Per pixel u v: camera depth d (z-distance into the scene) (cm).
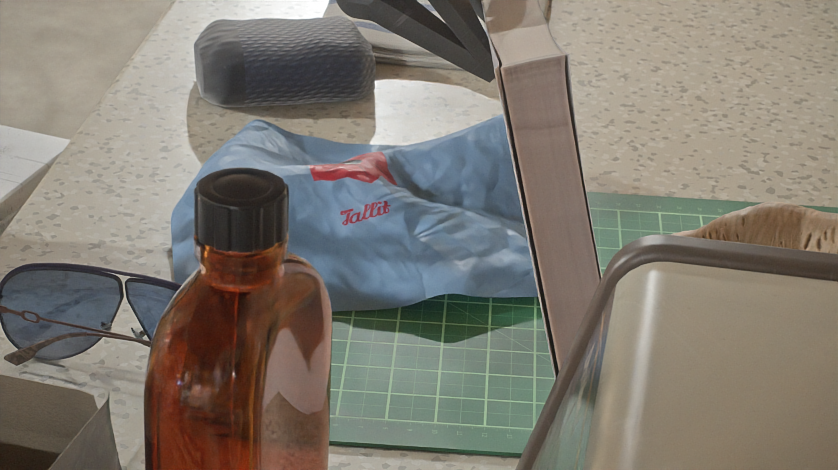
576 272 84.2
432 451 106.3
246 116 140.9
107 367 112.1
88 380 110.9
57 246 123.7
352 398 109.9
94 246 123.9
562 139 82.4
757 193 133.8
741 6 162.5
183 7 157.5
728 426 65.4
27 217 126.8
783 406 66.6
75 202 128.8
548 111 82.1
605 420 66.4
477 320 117.6
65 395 78.8
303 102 142.5
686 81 149.2
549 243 83.7
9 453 81.8
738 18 160.3
